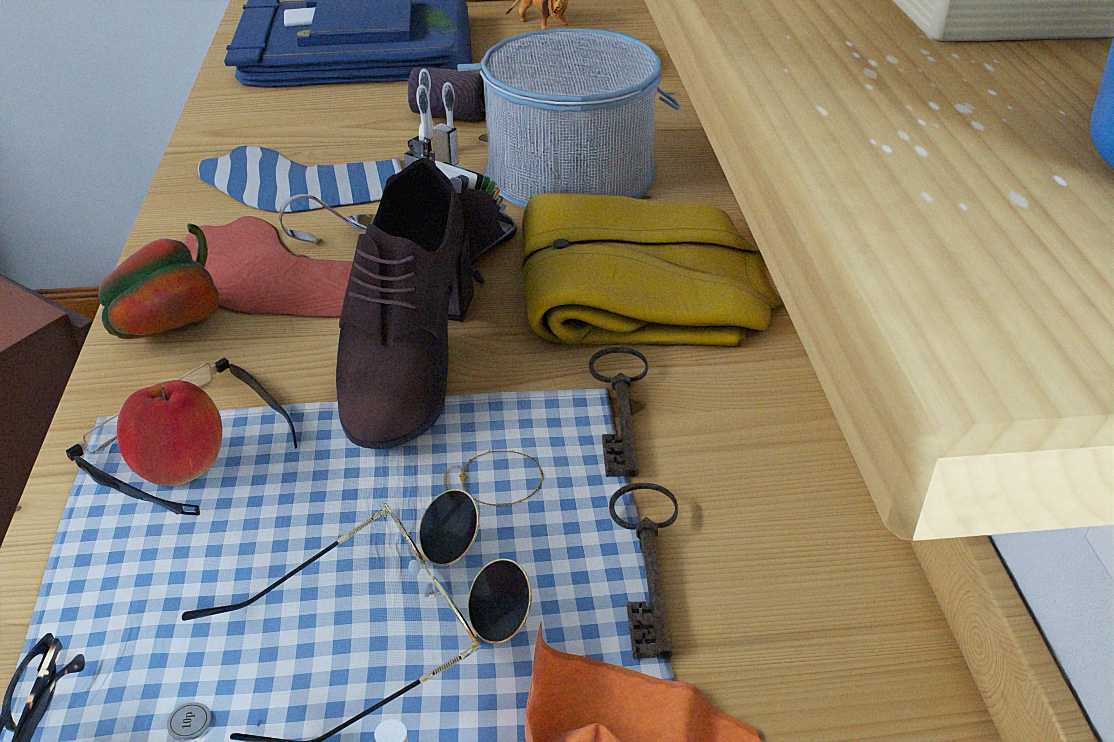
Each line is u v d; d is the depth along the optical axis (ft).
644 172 3.570
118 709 1.964
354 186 3.498
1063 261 0.565
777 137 0.680
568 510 2.365
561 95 3.137
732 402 2.657
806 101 0.722
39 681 1.877
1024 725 1.818
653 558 2.206
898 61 0.778
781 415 2.618
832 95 0.730
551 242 2.988
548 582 2.205
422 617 2.134
